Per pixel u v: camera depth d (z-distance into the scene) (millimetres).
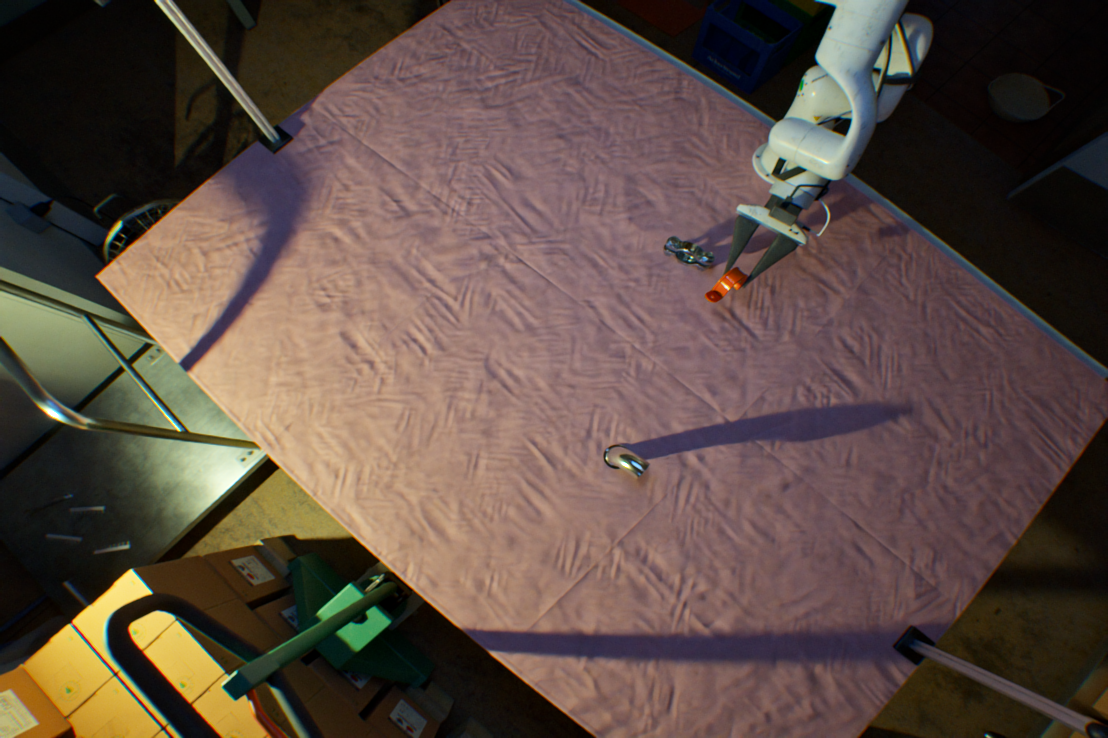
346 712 1262
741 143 1216
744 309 1132
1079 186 1807
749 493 1055
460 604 1011
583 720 966
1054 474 1059
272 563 1615
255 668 708
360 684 1405
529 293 1137
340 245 1161
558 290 1139
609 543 1036
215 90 2144
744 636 998
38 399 908
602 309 1131
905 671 980
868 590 1014
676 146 1213
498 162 1202
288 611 1458
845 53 715
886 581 1017
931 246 1167
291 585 1622
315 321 1125
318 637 911
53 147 2091
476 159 1204
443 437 1076
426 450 1071
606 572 1024
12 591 1720
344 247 1160
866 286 1145
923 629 997
